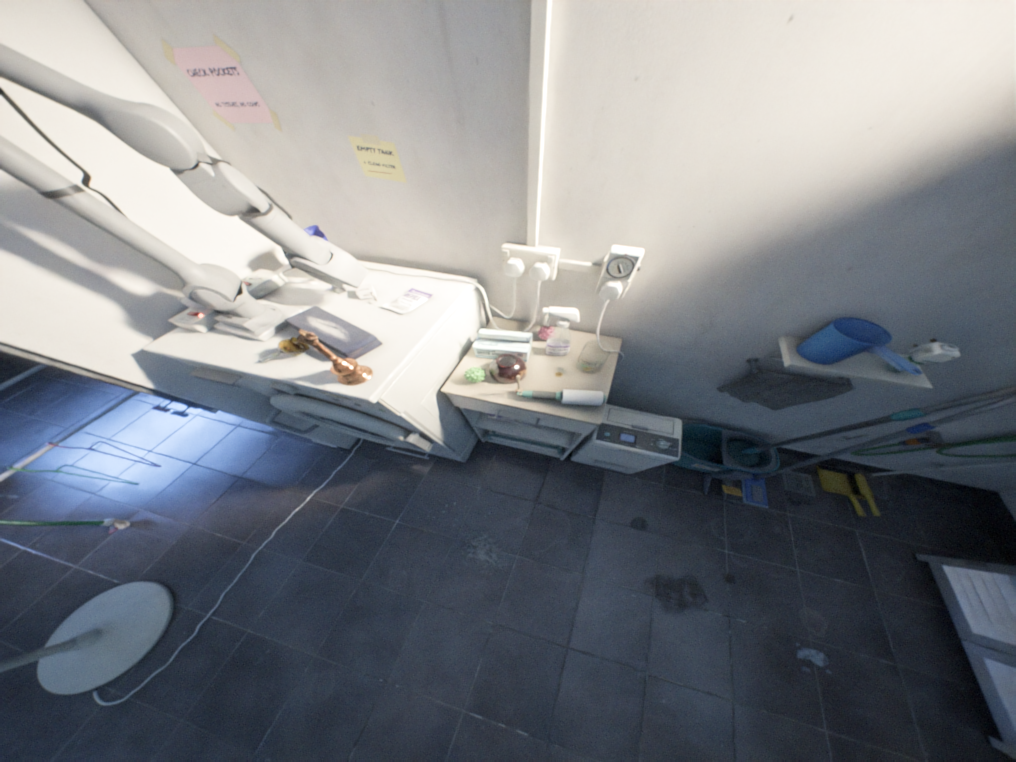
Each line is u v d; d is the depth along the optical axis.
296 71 0.467
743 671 0.971
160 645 0.991
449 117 0.475
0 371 1.730
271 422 0.850
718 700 0.929
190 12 0.431
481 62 0.405
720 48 0.344
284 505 1.280
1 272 0.461
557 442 1.122
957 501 1.331
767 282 0.613
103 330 0.579
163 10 0.436
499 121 0.464
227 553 1.163
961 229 0.450
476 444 1.476
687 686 0.948
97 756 0.842
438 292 0.737
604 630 1.032
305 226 0.791
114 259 0.561
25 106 0.434
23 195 0.456
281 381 0.563
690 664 0.980
